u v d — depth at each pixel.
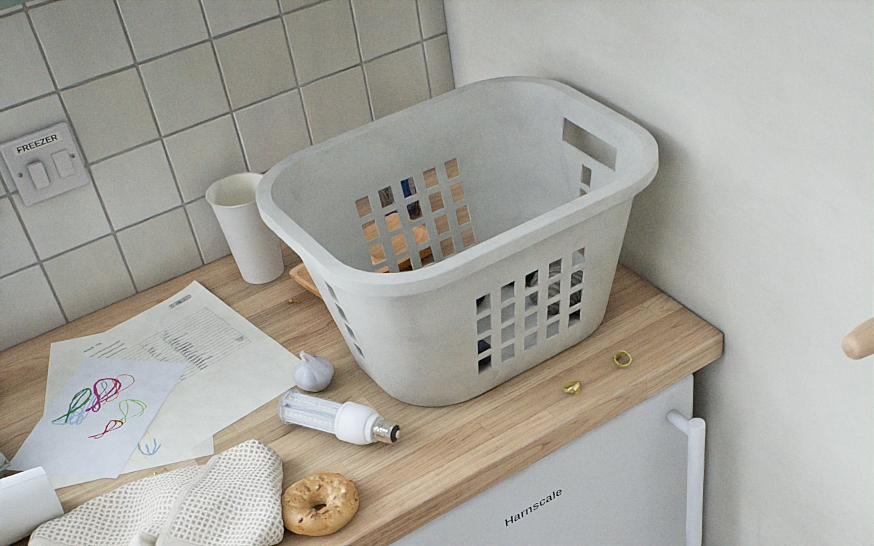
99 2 1.373
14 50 1.345
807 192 1.212
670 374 1.435
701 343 1.445
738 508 1.637
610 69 1.401
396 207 1.481
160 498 1.253
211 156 1.567
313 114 1.627
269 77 1.556
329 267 1.203
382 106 1.689
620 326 1.482
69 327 1.568
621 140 1.387
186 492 1.249
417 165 1.474
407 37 1.652
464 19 1.636
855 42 1.063
